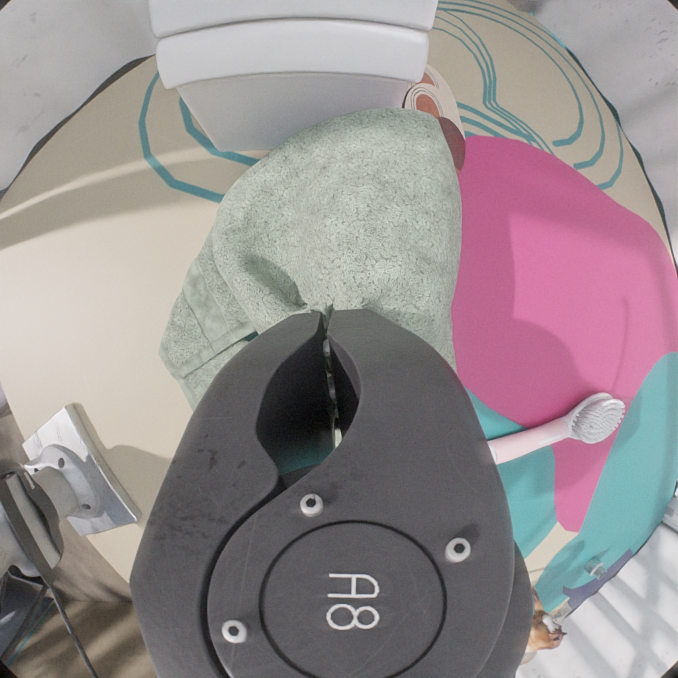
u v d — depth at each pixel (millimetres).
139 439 245
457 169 234
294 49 112
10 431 1043
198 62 111
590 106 241
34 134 184
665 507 336
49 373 232
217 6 79
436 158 136
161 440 247
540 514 284
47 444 223
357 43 109
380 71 126
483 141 240
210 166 228
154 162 223
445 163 139
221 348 231
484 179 244
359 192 126
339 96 155
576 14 151
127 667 554
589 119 243
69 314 230
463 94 234
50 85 136
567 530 294
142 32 160
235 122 182
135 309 235
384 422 54
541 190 248
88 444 232
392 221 125
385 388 62
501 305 255
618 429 283
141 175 224
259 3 82
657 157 218
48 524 166
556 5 163
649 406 287
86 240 225
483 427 264
